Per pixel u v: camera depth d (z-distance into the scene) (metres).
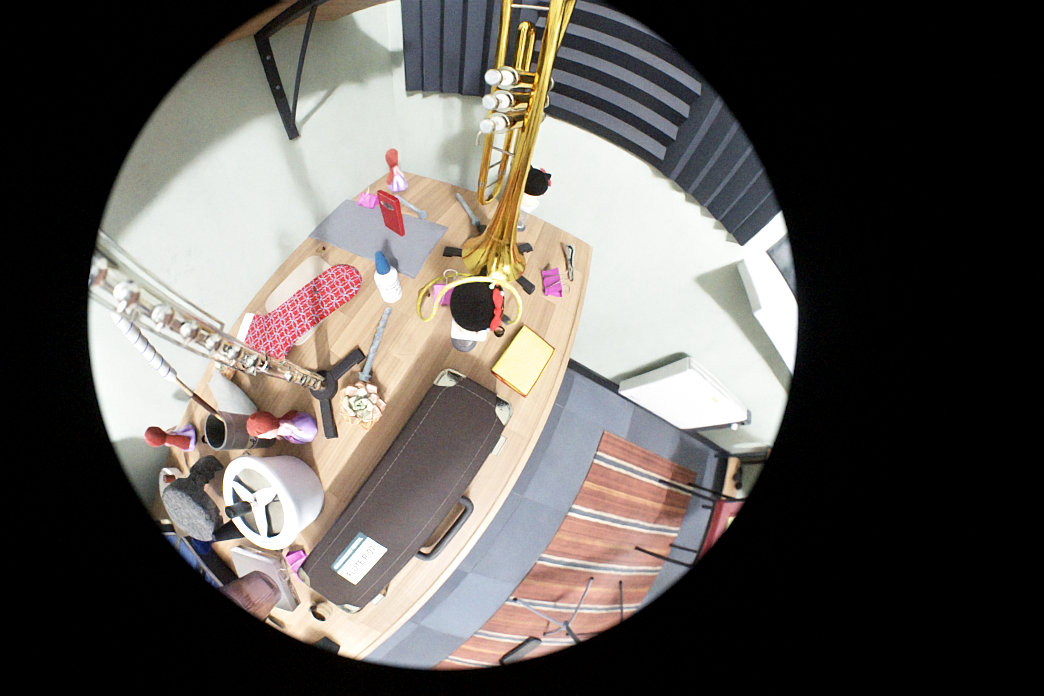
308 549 0.181
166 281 0.182
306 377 0.234
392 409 0.296
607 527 0.647
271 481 0.162
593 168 0.345
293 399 0.292
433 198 0.499
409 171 0.623
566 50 0.163
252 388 0.293
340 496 0.233
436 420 0.240
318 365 0.319
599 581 0.467
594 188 0.380
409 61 0.282
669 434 0.848
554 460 0.869
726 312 0.304
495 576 0.586
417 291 0.381
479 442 0.229
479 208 0.484
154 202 0.116
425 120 0.442
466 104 0.363
